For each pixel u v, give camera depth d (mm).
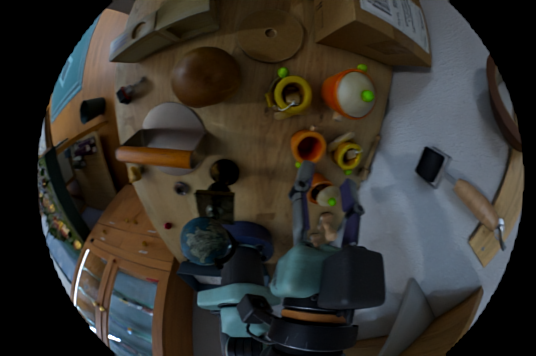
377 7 61
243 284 218
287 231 389
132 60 98
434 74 116
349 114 173
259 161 265
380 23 75
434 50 89
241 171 269
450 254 102
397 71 199
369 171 303
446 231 123
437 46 77
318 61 187
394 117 240
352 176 327
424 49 85
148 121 178
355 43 138
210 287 516
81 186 638
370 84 144
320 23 133
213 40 142
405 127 216
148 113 171
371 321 214
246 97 203
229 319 170
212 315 599
